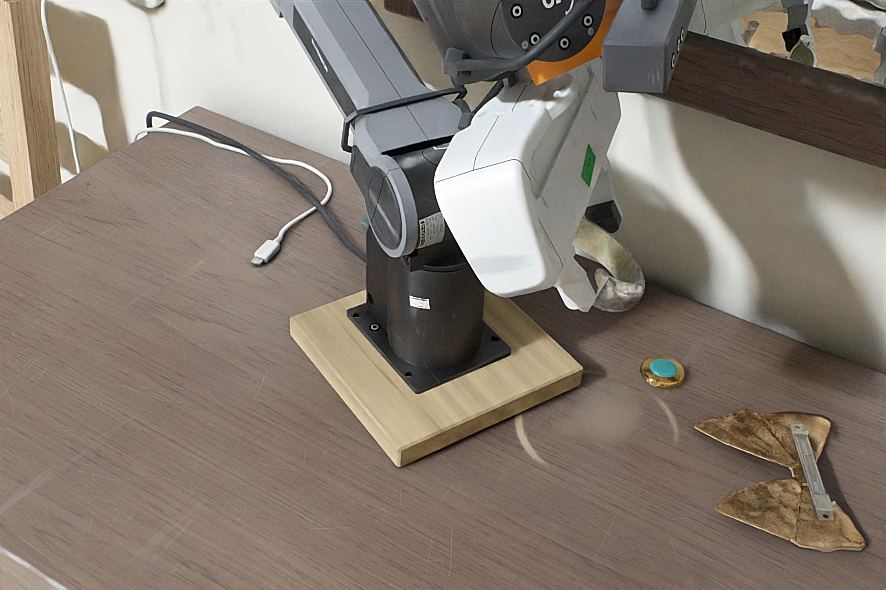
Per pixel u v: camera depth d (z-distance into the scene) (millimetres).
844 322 791
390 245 663
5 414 709
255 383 741
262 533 643
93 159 1193
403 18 862
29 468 674
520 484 682
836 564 645
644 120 792
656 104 780
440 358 722
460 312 701
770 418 726
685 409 740
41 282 814
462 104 692
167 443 695
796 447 703
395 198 637
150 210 892
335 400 732
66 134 1196
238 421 713
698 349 788
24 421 705
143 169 938
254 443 698
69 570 618
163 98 1074
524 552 641
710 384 760
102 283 816
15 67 1006
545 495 676
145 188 916
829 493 687
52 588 614
